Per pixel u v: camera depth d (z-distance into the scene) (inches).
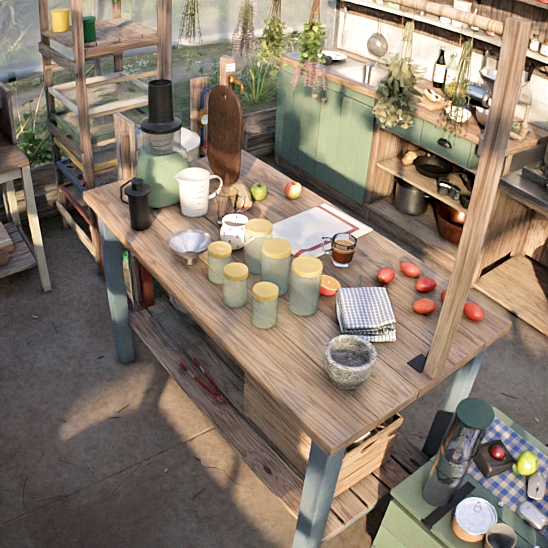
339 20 163.76
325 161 156.04
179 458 87.22
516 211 125.99
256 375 56.29
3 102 106.54
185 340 97.14
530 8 112.53
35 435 88.13
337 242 71.93
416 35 142.51
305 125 157.79
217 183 89.54
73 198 128.53
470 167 117.51
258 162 96.57
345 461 67.91
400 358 58.91
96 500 79.12
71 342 107.66
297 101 157.11
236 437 80.57
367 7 152.41
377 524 78.20
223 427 82.00
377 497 72.48
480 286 126.43
